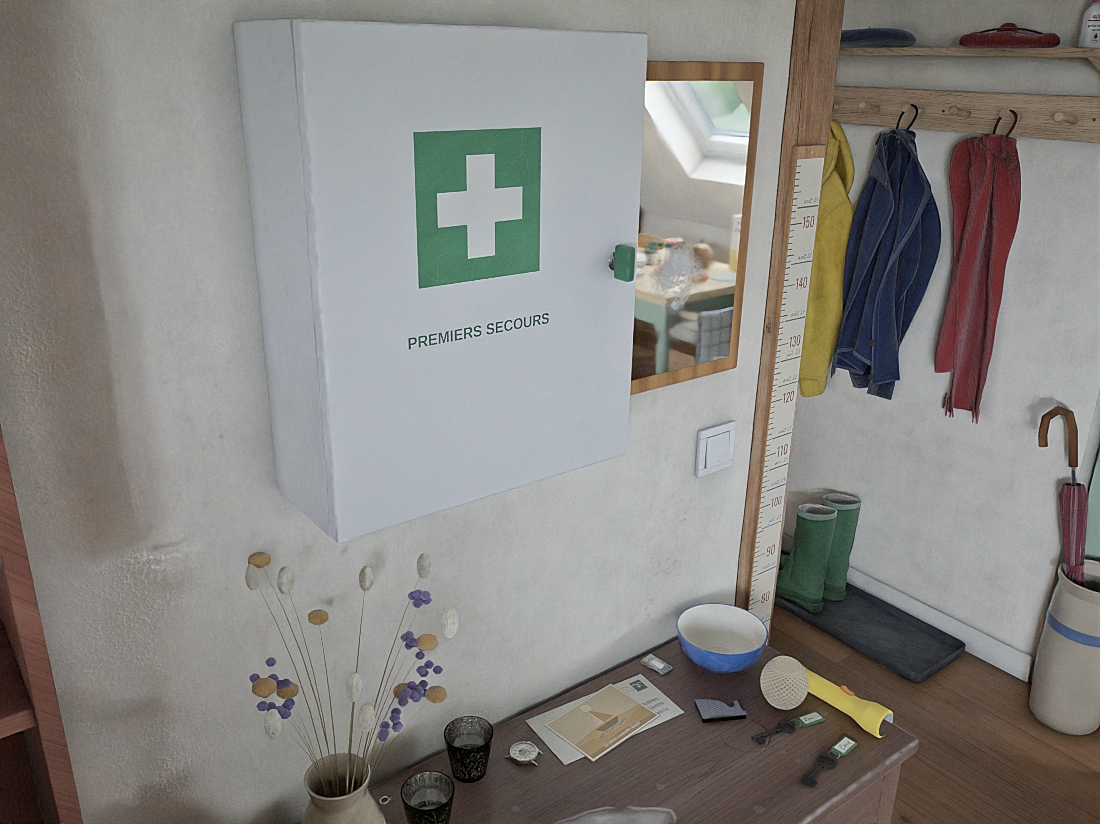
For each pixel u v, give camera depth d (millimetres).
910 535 3025
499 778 1293
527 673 1422
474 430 1017
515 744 1344
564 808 1243
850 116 2867
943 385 2823
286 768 1195
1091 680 2491
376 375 922
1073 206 2424
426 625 1269
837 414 3160
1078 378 2502
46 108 821
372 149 849
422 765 1314
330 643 1180
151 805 1091
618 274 1055
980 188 2491
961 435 2809
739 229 1390
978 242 2521
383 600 1211
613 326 1099
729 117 1309
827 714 1430
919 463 2944
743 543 1663
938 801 2338
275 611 1116
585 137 993
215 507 1030
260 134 893
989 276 2535
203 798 1132
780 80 1379
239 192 945
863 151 2879
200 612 1056
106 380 920
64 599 958
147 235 904
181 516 1009
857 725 1408
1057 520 2626
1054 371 2549
